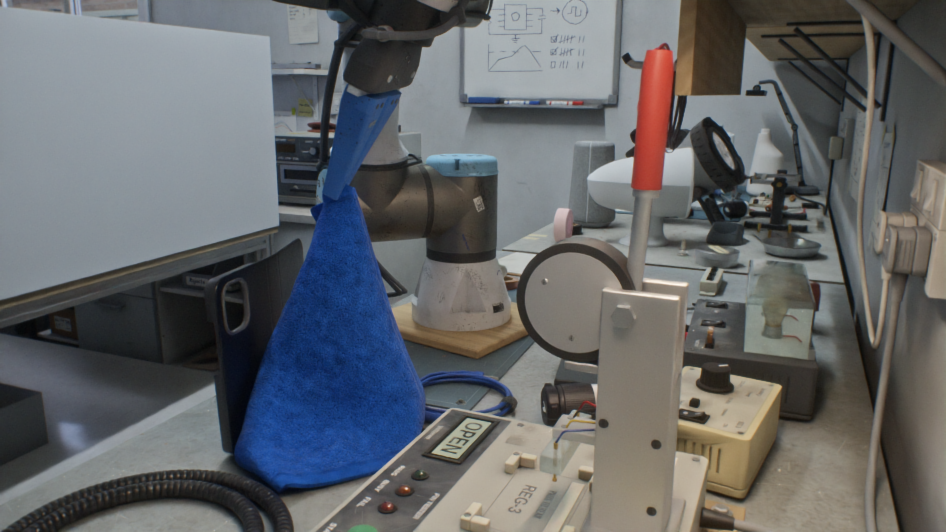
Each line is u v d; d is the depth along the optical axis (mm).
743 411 572
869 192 1148
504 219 2791
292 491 551
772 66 2305
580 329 380
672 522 396
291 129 3111
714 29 731
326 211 606
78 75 1594
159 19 3288
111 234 1715
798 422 672
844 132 1639
